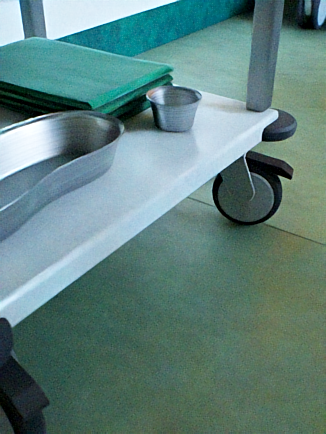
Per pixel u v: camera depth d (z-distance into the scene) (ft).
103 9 4.157
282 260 2.484
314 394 1.889
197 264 2.442
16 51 2.538
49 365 1.956
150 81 2.315
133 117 2.312
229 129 2.246
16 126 1.889
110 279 2.342
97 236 1.631
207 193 2.930
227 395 1.875
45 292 1.508
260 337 2.097
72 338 2.064
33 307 1.488
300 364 1.995
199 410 1.822
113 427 1.760
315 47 5.047
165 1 4.739
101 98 2.103
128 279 2.346
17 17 3.543
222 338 2.087
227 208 2.634
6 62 2.416
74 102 2.104
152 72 2.333
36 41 2.667
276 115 2.415
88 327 2.112
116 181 1.884
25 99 2.217
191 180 1.976
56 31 3.854
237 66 4.565
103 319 2.149
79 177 1.788
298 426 1.784
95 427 1.758
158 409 1.821
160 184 1.877
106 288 2.296
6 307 1.398
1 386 1.440
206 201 2.865
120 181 1.885
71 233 1.633
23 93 2.226
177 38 5.113
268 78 2.301
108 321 2.141
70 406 1.820
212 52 4.840
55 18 3.805
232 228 2.675
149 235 2.608
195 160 2.023
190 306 2.223
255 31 2.210
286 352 2.040
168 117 2.159
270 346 2.061
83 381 1.904
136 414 1.802
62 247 1.577
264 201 2.568
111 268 2.402
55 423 1.766
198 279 2.360
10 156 1.881
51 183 1.684
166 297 2.262
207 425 1.777
